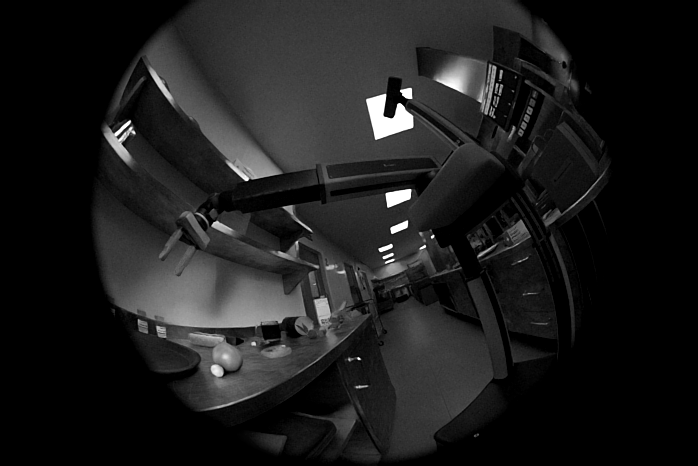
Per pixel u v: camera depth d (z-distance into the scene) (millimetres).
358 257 6058
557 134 169
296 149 1617
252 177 806
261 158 1358
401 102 697
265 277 863
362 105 1398
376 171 455
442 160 2469
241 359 147
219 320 398
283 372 158
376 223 3803
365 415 185
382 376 508
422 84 1280
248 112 1088
